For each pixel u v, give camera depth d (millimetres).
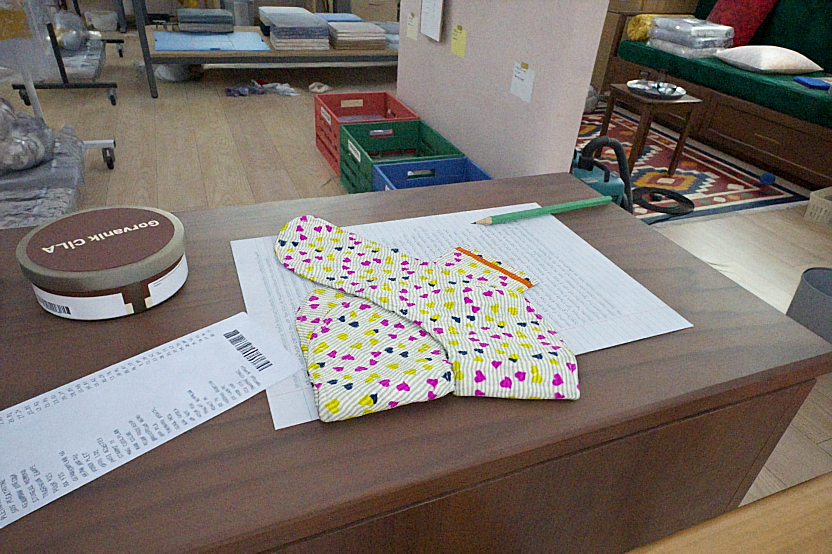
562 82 1646
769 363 369
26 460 268
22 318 356
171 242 376
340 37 3745
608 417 318
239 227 475
